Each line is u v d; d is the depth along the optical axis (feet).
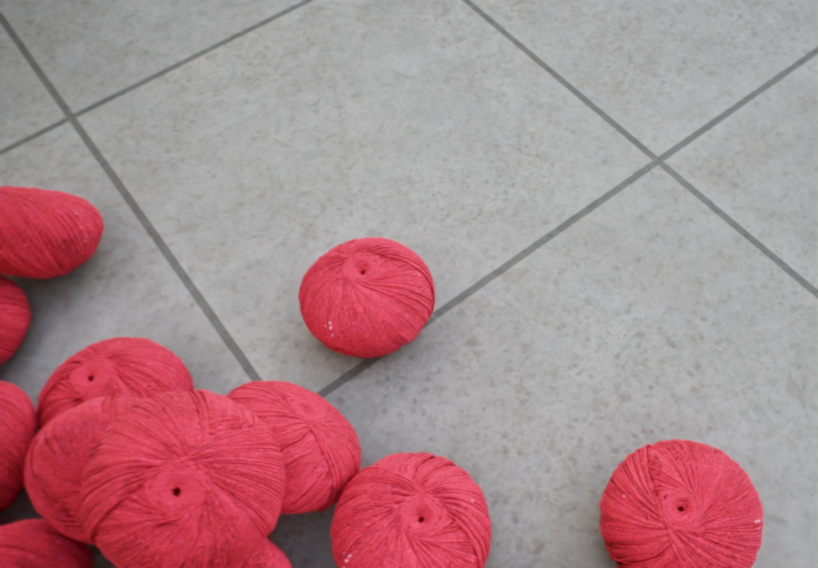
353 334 1.682
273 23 2.486
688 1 2.534
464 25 2.478
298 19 2.495
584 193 2.122
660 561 1.433
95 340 1.891
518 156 2.192
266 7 2.526
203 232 2.059
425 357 1.864
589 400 1.804
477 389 1.820
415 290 1.737
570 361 1.857
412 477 1.478
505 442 1.752
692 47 2.421
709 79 2.348
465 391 1.817
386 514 1.431
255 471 1.246
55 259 1.807
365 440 1.756
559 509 1.673
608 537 1.514
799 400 1.802
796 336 1.890
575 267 1.996
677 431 1.764
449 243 2.037
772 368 1.845
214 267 2.001
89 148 2.213
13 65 2.390
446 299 1.948
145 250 2.029
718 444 1.748
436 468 1.512
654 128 2.245
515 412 1.790
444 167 2.172
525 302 1.943
